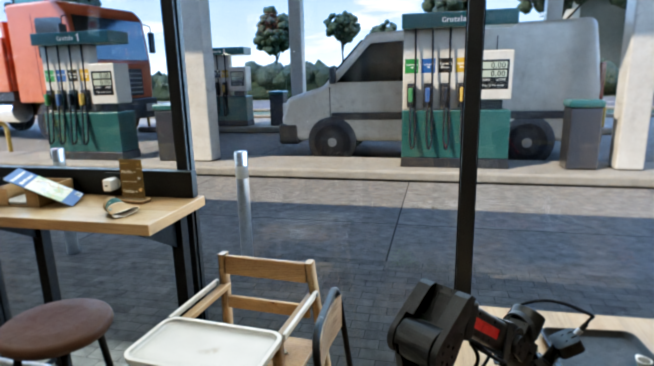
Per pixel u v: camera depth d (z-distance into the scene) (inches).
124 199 70.33
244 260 67.45
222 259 68.30
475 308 27.78
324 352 55.37
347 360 65.08
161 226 62.26
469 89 61.51
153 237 67.06
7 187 71.73
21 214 65.43
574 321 58.39
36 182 69.25
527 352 33.34
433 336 25.24
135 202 69.47
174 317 58.52
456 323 25.46
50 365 80.21
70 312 62.18
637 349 52.00
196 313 61.82
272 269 66.38
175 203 69.21
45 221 63.14
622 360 50.13
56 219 62.74
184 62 72.04
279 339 53.07
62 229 62.78
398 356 26.70
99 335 58.86
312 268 64.68
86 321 59.76
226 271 68.86
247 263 67.42
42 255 80.51
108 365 65.06
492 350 31.85
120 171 70.32
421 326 26.10
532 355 34.44
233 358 50.65
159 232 68.47
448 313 25.85
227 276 70.20
